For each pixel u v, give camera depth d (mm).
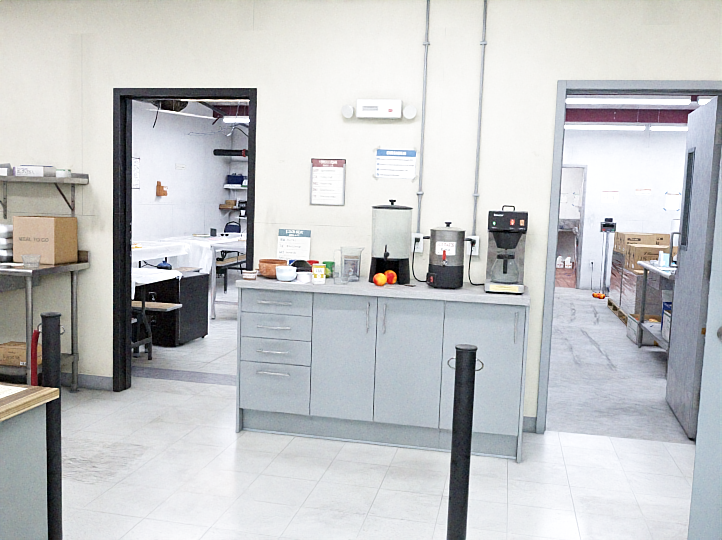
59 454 2548
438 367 3885
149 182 10446
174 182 11223
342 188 4470
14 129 4926
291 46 4462
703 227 4294
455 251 3937
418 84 4319
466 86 4261
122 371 4957
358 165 4443
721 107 4127
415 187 4381
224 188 13198
